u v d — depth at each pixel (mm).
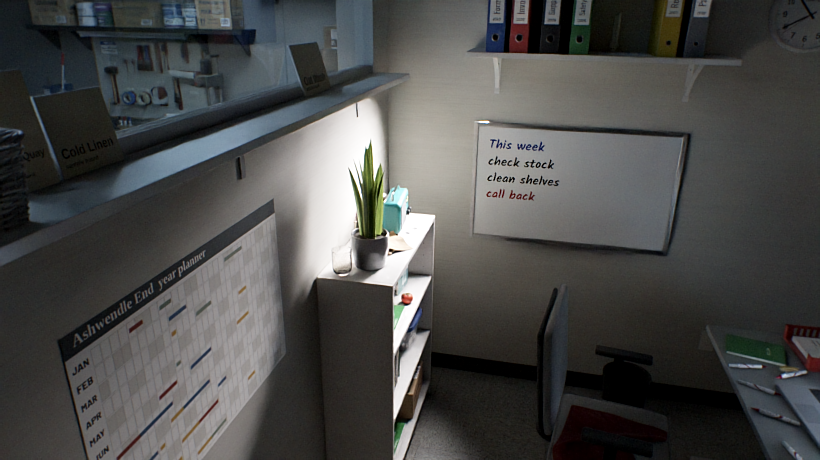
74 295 1037
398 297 2713
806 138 2577
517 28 2411
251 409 1765
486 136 2885
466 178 2997
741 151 2656
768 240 2769
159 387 1304
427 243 2883
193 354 1425
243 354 1679
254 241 1680
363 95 2034
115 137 1094
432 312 3326
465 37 2750
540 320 3190
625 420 2310
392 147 3027
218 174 1461
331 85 2186
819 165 2604
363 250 2185
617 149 2765
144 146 1196
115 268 1132
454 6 2712
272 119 1533
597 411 2357
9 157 732
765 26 2461
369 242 2172
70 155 992
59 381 1022
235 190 1550
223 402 1592
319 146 2100
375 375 2274
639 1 2534
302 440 2211
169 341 1324
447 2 2713
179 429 1397
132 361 1206
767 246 2780
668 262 2915
